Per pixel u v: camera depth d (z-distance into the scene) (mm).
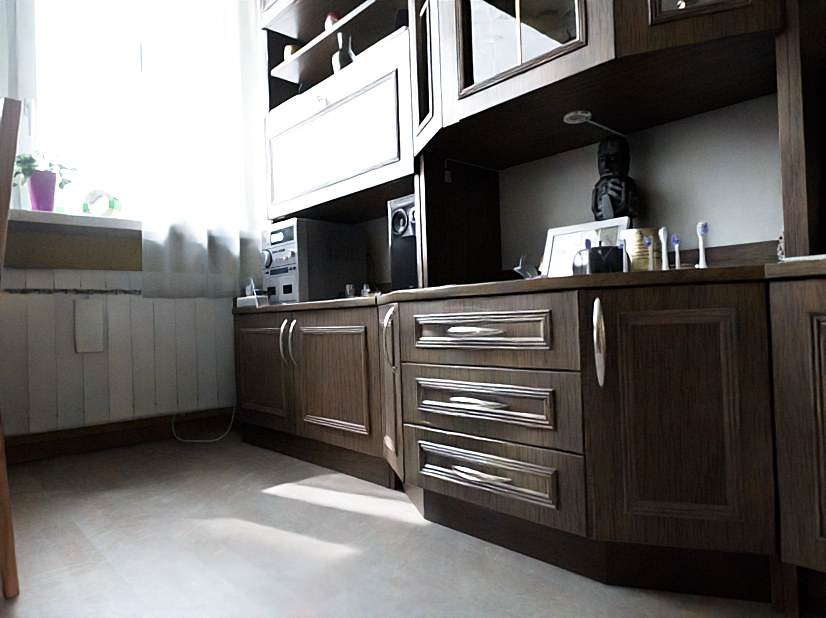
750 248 1240
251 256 2512
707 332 817
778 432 785
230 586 945
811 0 959
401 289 1703
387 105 1636
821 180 964
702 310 814
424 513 1227
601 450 863
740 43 978
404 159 1585
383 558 1035
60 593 940
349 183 1784
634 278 846
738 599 846
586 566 933
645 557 887
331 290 2048
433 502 1205
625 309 853
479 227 1709
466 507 1133
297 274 1955
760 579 836
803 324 761
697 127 1331
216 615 852
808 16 941
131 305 2056
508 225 1755
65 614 870
